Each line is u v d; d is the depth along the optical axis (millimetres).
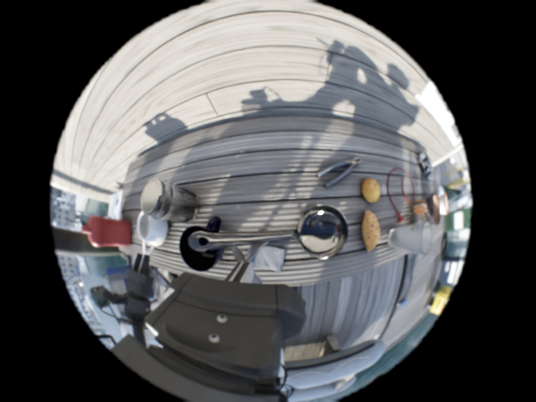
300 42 115
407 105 144
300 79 256
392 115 250
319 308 925
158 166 410
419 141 276
